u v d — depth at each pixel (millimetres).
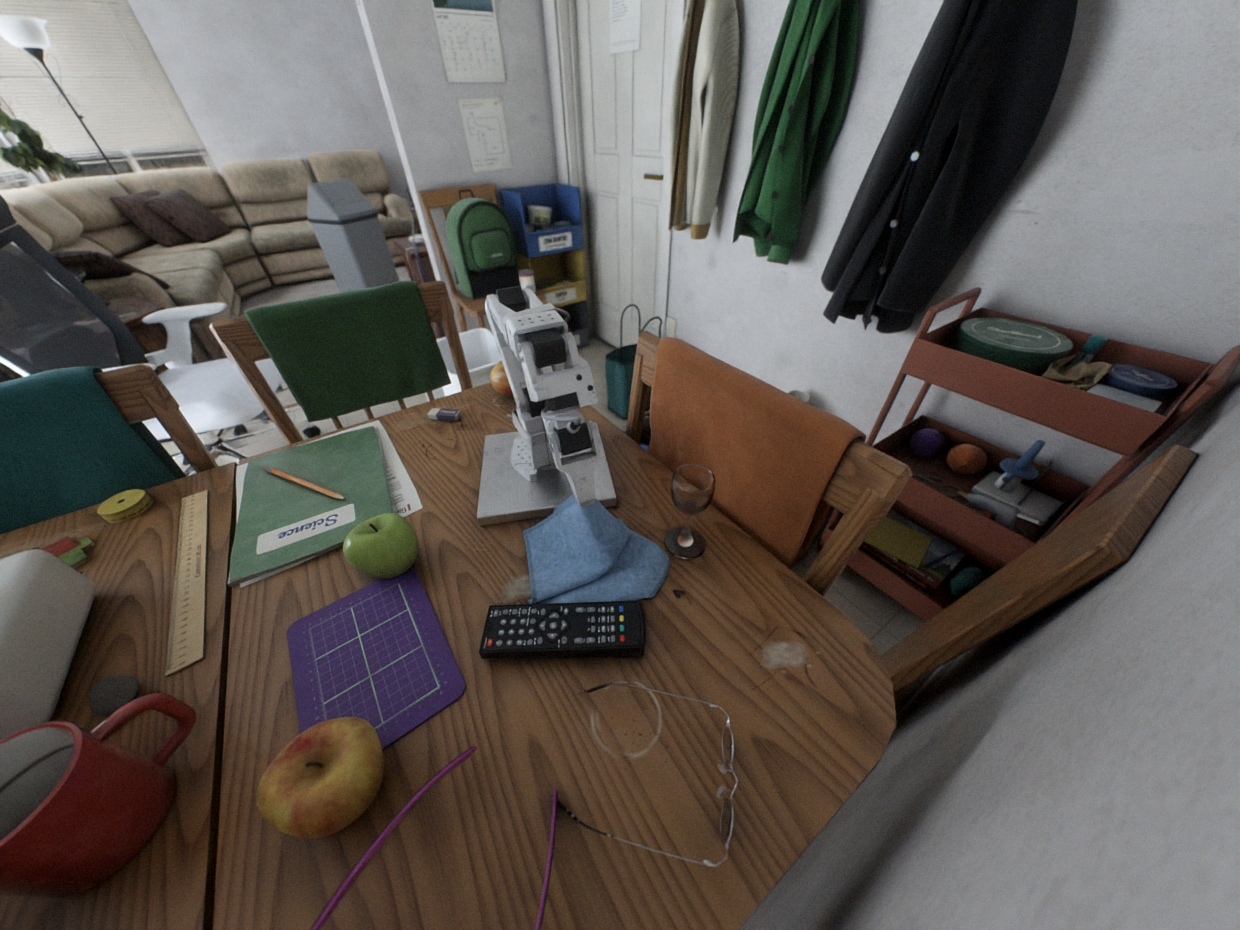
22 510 570
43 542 539
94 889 289
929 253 942
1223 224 705
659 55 1589
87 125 3438
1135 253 792
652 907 275
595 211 2299
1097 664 280
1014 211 904
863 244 1031
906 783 458
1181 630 223
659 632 420
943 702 679
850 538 416
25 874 252
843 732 348
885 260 1007
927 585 1153
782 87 1050
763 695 372
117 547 529
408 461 646
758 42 1203
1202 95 677
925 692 988
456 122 1954
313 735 299
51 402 538
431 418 731
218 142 3844
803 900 429
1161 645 228
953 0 755
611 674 390
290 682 393
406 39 1721
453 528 536
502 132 2073
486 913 275
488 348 1761
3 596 378
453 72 1852
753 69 1243
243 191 3832
